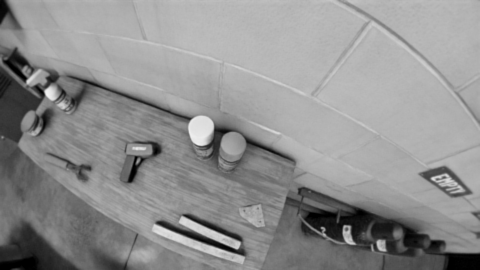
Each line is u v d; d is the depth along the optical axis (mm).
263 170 635
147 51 394
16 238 1004
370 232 745
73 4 264
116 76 563
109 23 322
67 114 605
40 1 242
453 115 199
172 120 652
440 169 331
